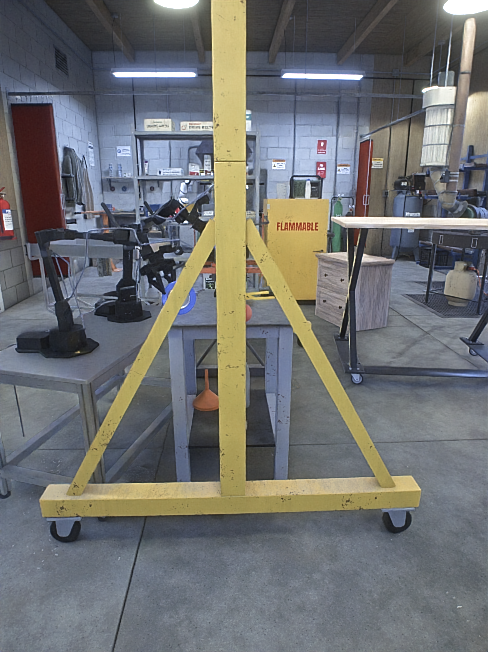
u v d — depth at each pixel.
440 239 4.247
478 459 1.850
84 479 1.317
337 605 1.182
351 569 1.301
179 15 5.765
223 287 1.132
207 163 4.145
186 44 6.901
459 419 2.190
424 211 7.893
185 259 4.283
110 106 7.402
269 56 7.155
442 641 1.075
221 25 0.947
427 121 4.185
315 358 1.225
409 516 1.418
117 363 1.506
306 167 7.850
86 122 6.919
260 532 1.452
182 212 1.607
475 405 2.337
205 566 1.314
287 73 5.905
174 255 4.468
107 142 7.580
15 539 1.409
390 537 1.425
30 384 1.390
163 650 1.059
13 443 1.972
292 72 5.924
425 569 1.296
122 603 1.187
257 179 4.075
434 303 4.573
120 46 6.420
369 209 8.128
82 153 6.732
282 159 7.788
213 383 2.626
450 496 1.620
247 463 1.835
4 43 4.290
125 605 1.181
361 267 3.485
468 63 3.681
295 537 1.429
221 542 1.409
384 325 3.754
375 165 7.884
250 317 1.437
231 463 1.299
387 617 1.144
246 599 1.203
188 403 1.946
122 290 1.951
